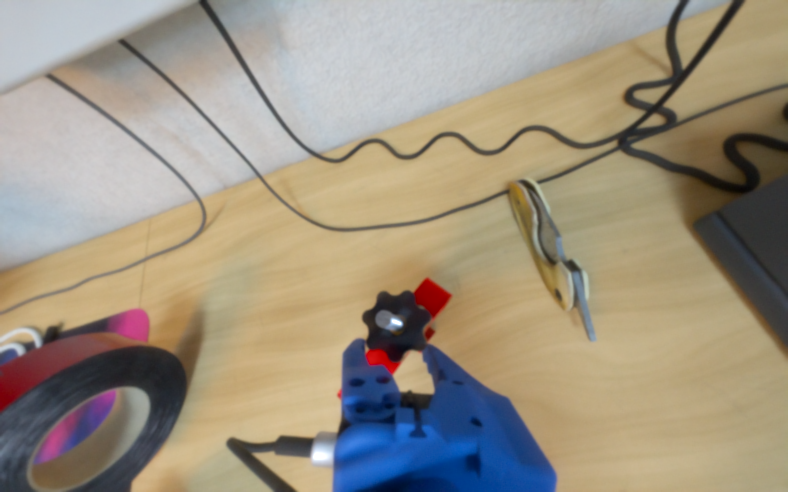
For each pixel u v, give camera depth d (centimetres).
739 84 24.7
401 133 32.0
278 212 32.2
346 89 28.2
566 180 25.4
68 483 19.4
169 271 33.0
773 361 18.0
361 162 31.9
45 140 25.8
